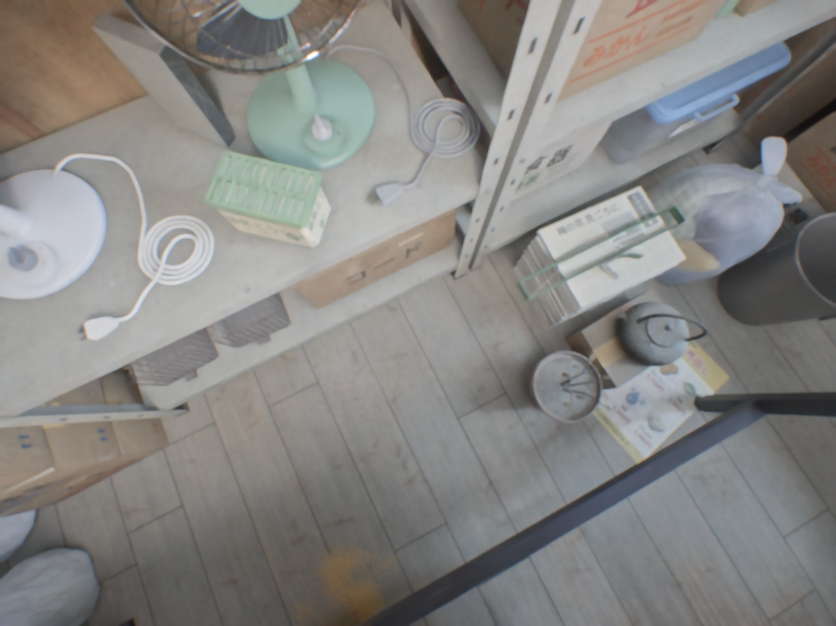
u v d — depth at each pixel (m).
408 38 0.864
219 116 0.630
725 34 0.670
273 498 1.011
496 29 0.608
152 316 0.612
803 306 0.909
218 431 1.050
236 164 0.567
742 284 1.036
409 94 0.704
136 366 0.972
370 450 1.038
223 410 1.063
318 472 1.026
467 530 0.992
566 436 1.044
